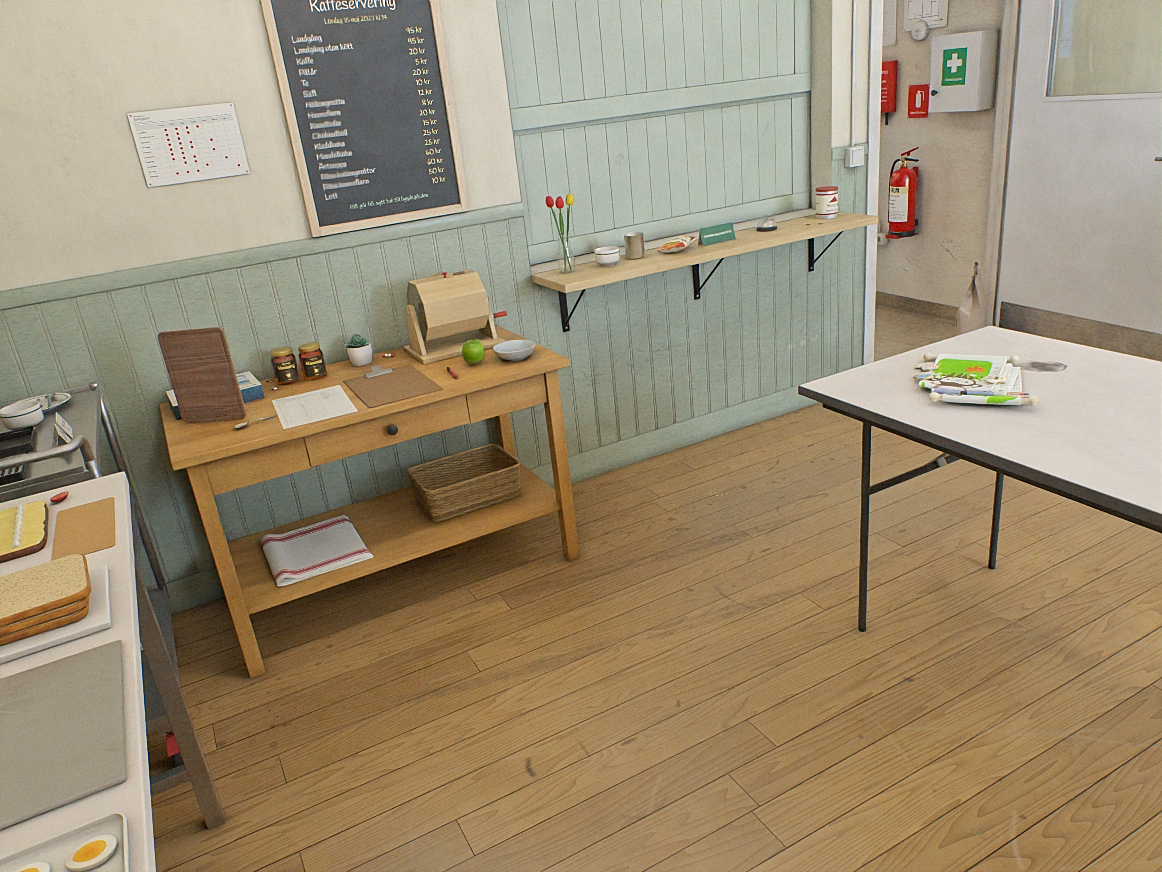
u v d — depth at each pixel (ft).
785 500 10.578
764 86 11.821
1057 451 5.728
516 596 9.212
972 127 15.079
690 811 6.282
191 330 7.857
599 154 11.040
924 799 6.158
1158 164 11.786
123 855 2.673
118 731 3.212
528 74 10.225
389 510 9.866
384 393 8.410
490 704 7.623
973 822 5.932
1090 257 13.033
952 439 6.079
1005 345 7.803
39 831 2.821
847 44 11.773
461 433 10.702
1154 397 6.376
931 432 6.228
